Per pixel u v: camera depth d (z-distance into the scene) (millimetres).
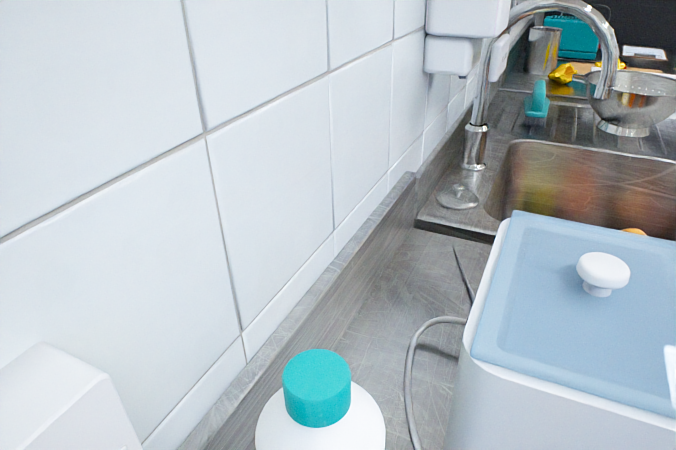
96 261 204
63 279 190
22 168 164
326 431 216
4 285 167
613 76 680
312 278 426
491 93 1188
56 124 173
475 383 292
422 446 379
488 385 283
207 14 233
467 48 567
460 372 309
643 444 252
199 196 259
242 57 266
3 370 171
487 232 662
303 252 397
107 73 188
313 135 368
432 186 760
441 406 413
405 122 588
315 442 215
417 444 374
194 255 265
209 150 260
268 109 302
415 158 672
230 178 281
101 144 193
